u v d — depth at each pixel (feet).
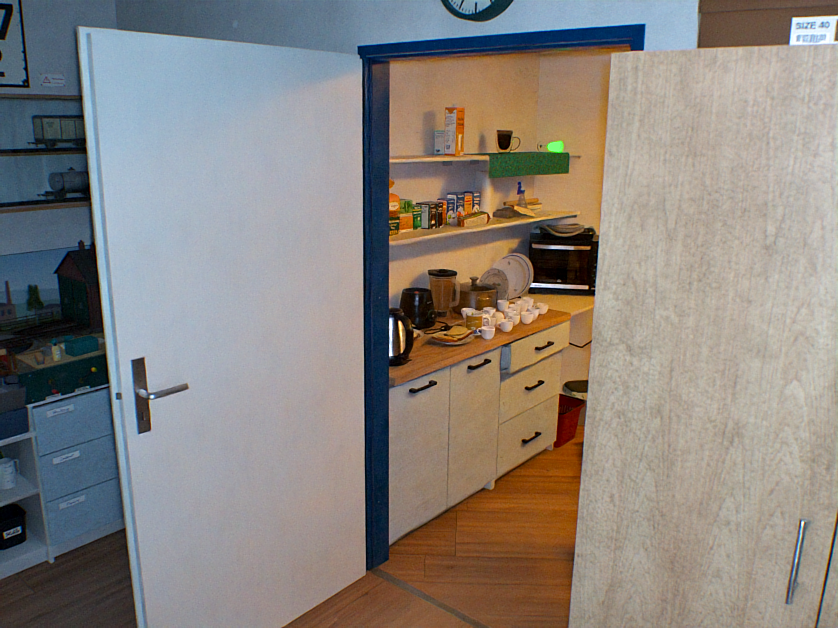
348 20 8.222
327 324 8.312
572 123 14.198
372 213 8.625
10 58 10.311
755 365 4.179
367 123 8.345
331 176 7.966
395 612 8.937
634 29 6.113
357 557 9.454
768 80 3.850
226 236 7.055
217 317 7.138
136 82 6.081
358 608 9.001
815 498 4.089
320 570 8.943
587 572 5.216
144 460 6.776
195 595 7.508
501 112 13.321
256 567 8.108
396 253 11.771
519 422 12.246
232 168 6.971
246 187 7.134
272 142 7.278
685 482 4.596
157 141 6.325
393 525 10.044
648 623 4.961
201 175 6.724
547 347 12.248
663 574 4.817
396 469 9.876
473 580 9.600
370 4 7.969
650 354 4.594
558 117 14.213
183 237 6.693
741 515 4.394
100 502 10.131
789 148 3.847
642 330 4.599
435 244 12.505
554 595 9.298
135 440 6.667
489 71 12.830
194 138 6.599
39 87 10.715
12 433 8.944
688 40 5.868
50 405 9.347
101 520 10.188
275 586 8.389
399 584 9.485
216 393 7.285
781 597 4.319
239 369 7.456
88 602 8.978
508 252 14.309
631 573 4.978
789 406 4.095
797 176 3.847
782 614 4.333
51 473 9.507
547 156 13.235
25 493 9.359
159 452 6.888
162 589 7.175
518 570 9.829
